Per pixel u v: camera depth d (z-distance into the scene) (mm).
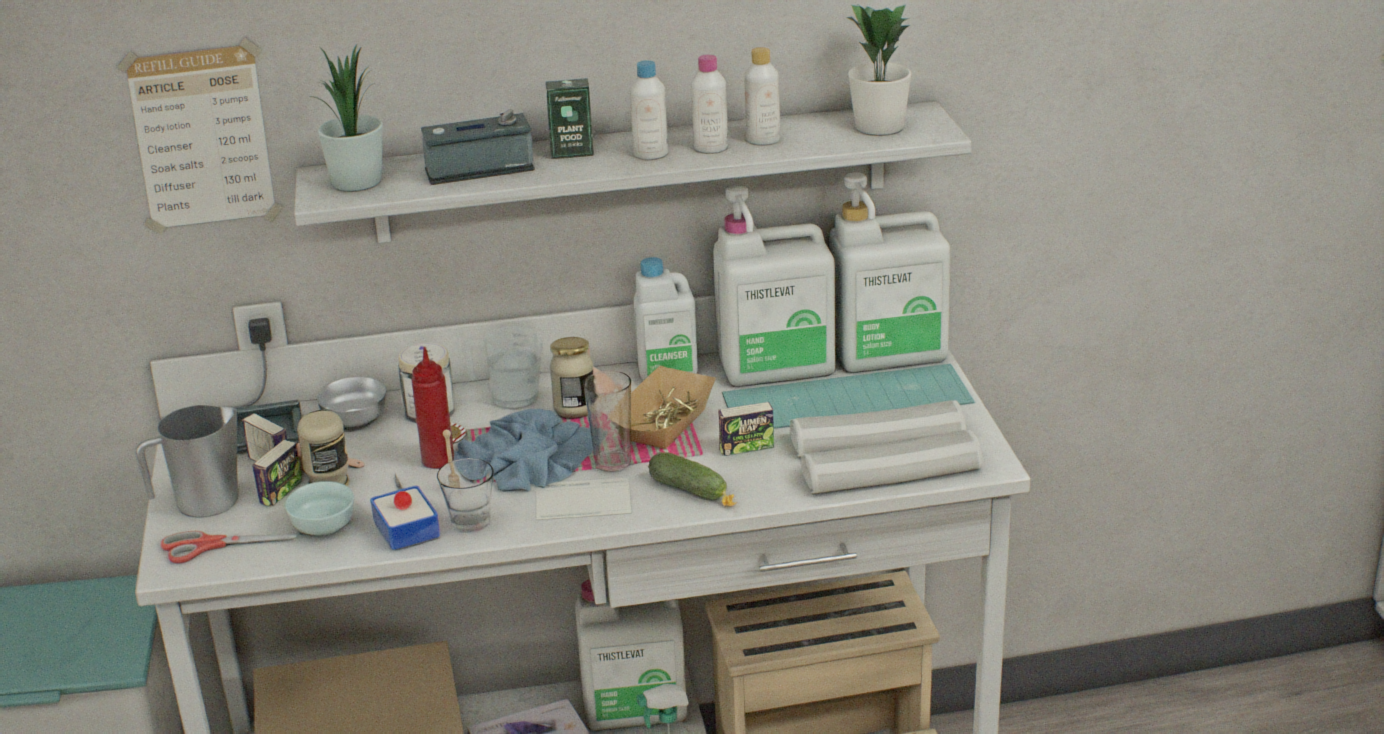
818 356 3243
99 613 3246
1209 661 3919
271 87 3027
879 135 3099
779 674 3343
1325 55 3324
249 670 3525
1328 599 3910
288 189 3111
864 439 3029
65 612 3251
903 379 3247
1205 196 3414
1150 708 3826
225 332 3206
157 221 3094
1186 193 3404
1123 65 3267
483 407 3232
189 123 3027
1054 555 3723
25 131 2985
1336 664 3912
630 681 3438
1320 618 3923
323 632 3514
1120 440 3625
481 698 3596
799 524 2938
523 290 3267
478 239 3210
